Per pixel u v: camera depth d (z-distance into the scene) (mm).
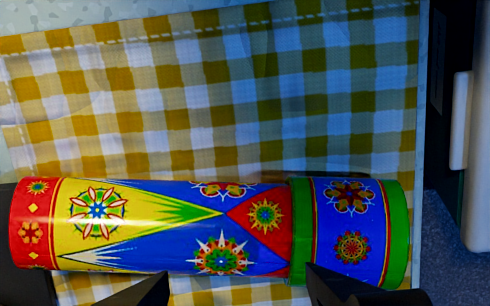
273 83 283
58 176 306
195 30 272
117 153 300
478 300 1291
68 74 282
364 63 278
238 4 267
